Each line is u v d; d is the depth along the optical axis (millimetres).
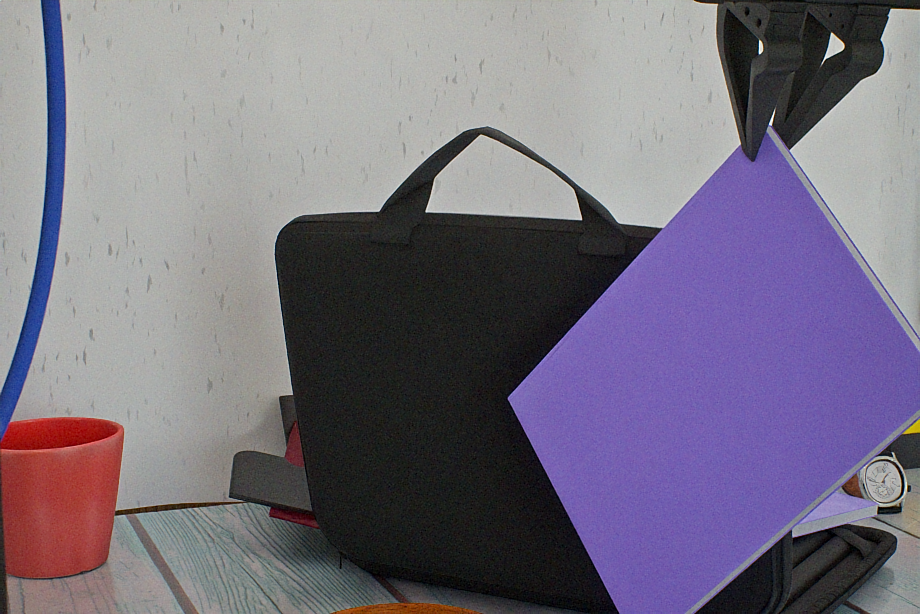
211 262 1309
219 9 1283
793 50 770
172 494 1331
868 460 778
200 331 1316
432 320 1009
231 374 1323
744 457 821
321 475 1099
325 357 1063
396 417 1049
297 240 1045
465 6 1358
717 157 1449
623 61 1405
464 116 1371
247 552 1200
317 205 1329
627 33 1403
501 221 974
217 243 1308
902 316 768
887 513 1296
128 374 1302
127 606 1082
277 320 1328
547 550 1023
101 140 1266
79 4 1245
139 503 1321
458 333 1002
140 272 1295
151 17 1272
